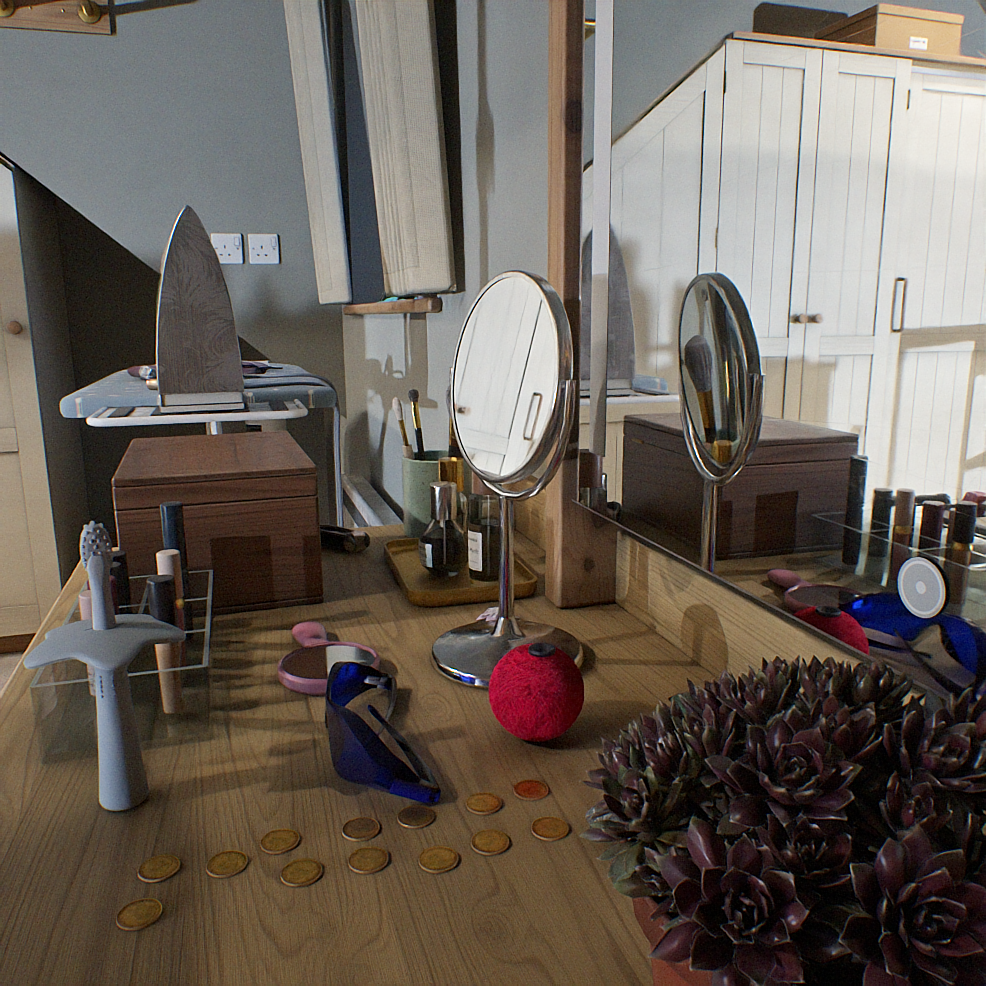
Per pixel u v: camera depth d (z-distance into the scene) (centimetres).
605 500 65.5
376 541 97.9
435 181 119.6
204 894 38.0
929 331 33.9
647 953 34.3
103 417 119.9
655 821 25.2
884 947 20.5
